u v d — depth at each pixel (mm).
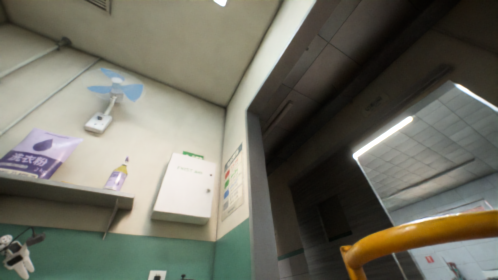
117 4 1516
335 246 1778
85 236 964
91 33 1662
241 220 1011
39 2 1482
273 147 2991
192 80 2050
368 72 1870
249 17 1630
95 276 892
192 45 1779
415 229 625
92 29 1639
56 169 994
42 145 1001
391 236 666
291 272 2230
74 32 1649
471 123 2800
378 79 1968
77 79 1543
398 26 1745
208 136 1881
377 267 1422
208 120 2040
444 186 4397
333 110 2220
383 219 1484
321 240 1936
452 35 1473
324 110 2213
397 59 1844
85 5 1511
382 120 1780
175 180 1247
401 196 4711
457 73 1385
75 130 1276
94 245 959
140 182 1270
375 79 2000
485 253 3794
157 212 1092
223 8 1572
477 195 4121
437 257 4379
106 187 1027
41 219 924
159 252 1075
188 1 1525
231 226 1105
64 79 1483
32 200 951
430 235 596
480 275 3767
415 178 4025
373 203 1588
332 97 2315
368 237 749
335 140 2241
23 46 1490
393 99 1758
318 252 1924
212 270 1149
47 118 1236
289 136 2814
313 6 1021
